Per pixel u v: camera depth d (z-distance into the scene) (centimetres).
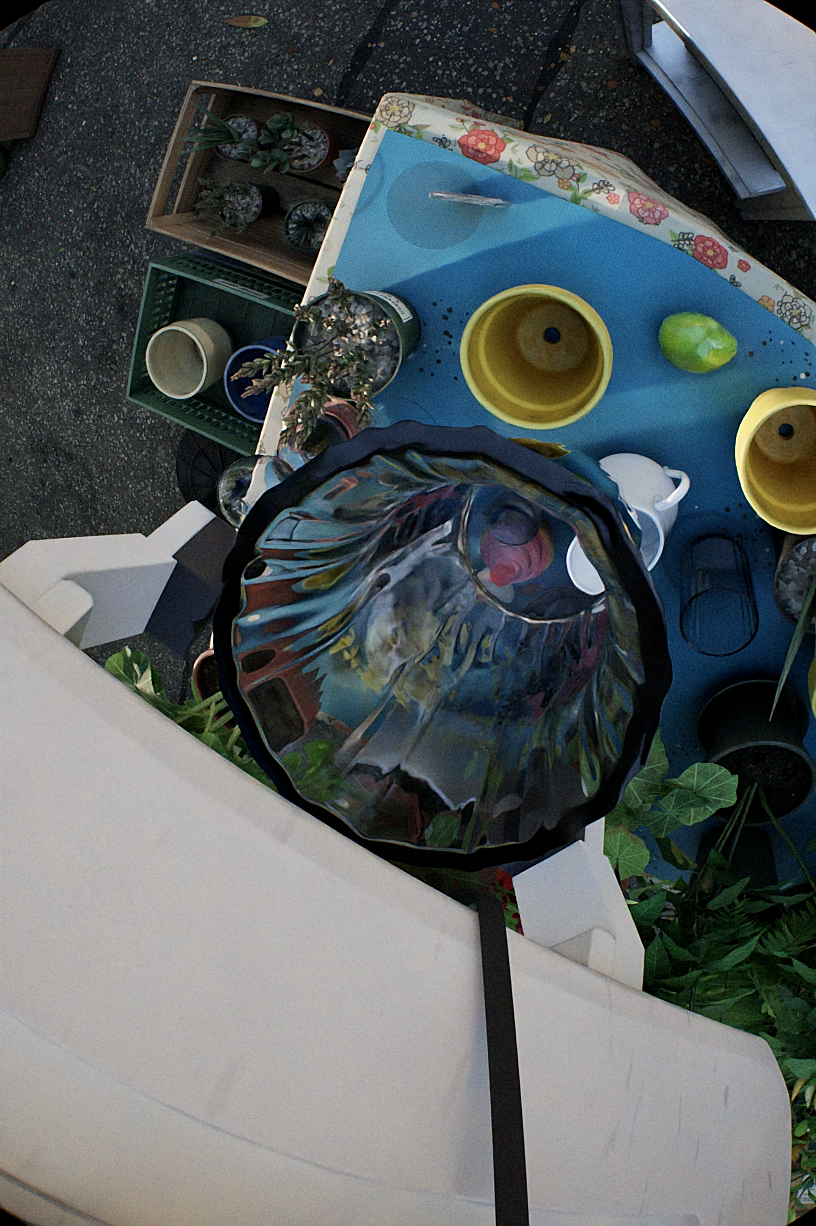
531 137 45.0
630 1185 5.2
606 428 50.6
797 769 50.6
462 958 6.7
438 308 49.3
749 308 39.9
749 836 68.2
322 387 44.4
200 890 5.5
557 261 43.6
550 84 82.8
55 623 7.2
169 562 9.3
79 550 8.2
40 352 158.0
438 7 76.8
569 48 76.3
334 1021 5.4
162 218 91.0
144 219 124.0
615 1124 5.9
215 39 89.8
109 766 5.8
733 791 42.3
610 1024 7.0
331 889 6.4
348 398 48.4
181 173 114.3
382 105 39.3
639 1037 7.1
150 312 105.2
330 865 6.6
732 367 43.4
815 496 40.8
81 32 89.9
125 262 132.7
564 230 41.8
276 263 91.7
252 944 5.5
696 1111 6.6
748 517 50.0
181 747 6.5
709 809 43.9
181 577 9.6
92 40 91.7
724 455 47.9
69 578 7.9
